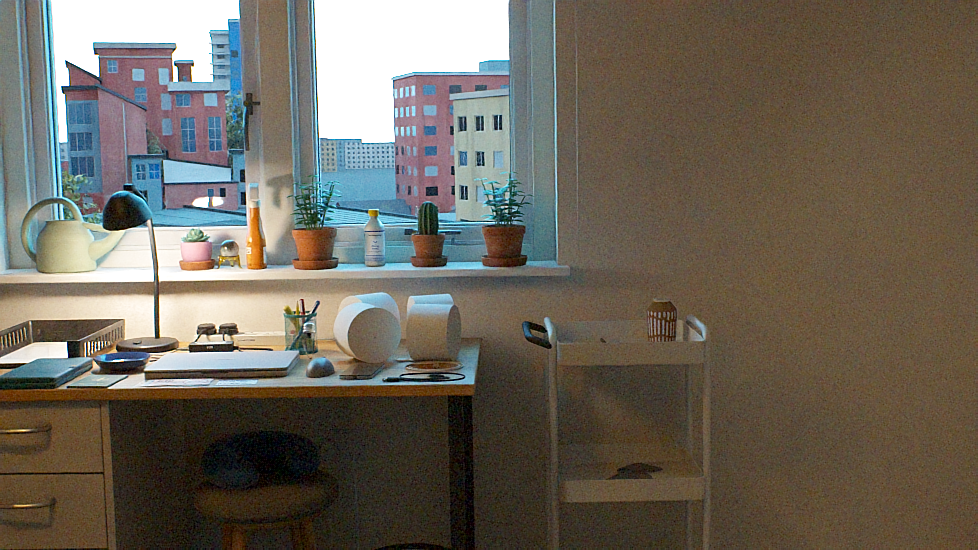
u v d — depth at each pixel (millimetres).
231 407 3267
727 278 3201
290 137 3319
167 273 3187
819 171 3165
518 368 3239
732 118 3155
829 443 3244
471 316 3226
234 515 2758
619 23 3134
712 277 3201
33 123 3364
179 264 3260
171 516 3098
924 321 3203
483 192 3192
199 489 2871
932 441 3237
